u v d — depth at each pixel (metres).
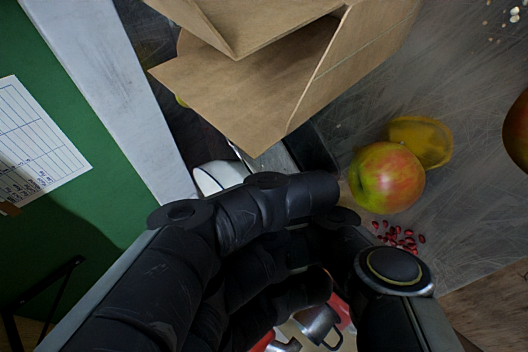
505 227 0.234
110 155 0.538
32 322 0.602
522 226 0.222
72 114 0.444
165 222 0.082
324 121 0.325
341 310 0.616
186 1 0.064
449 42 0.183
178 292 0.061
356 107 0.276
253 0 0.111
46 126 0.425
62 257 0.585
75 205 0.540
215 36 0.076
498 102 0.183
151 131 0.509
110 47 0.379
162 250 0.068
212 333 0.083
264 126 0.149
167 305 0.056
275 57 0.191
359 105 0.272
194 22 0.078
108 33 0.368
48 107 0.414
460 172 0.234
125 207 0.643
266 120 0.152
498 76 0.175
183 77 0.173
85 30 0.347
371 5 0.126
